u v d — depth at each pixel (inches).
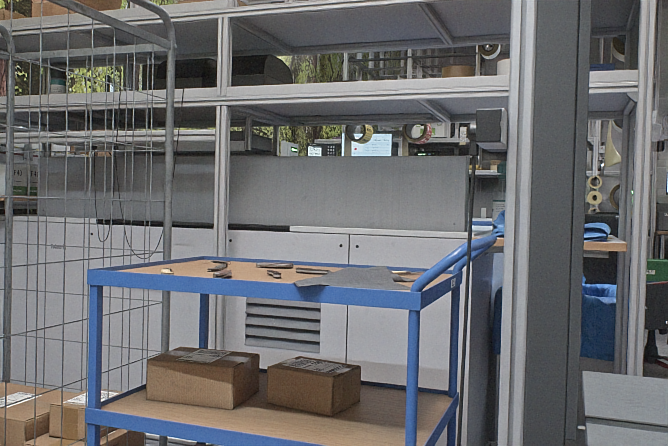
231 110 98.30
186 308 100.82
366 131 111.37
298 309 94.96
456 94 81.55
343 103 95.93
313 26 100.19
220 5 92.61
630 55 95.90
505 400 42.97
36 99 103.94
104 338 106.09
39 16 111.97
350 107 99.61
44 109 103.42
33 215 118.67
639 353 74.70
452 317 74.11
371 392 75.47
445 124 257.09
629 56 95.50
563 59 34.84
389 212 92.07
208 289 60.74
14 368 112.54
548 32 35.08
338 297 56.43
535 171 35.39
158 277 62.57
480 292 95.07
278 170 97.76
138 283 63.35
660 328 166.27
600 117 97.11
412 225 90.98
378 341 90.50
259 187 98.86
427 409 69.61
